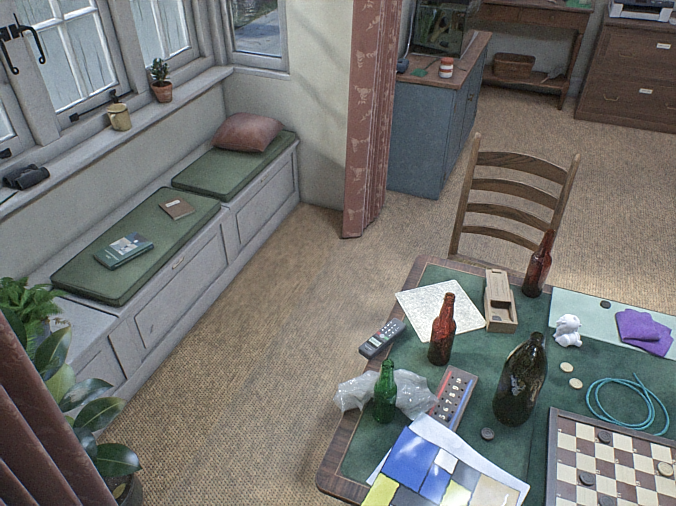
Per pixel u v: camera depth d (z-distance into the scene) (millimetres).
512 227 3039
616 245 2908
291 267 2754
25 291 1626
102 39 2205
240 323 2438
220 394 2129
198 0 2617
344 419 1222
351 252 2854
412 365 1346
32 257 2044
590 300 1531
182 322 2326
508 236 2035
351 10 2414
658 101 3896
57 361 1160
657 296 2587
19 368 920
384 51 2417
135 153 2437
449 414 1189
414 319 1468
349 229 2889
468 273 1628
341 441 1177
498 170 3555
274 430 2001
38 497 1143
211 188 2445
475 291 1564
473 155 1918
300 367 2237
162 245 2097
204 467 1883
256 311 2499
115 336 1927
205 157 2669
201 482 1840
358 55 2288
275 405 2088
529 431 1197
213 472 1868
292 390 2145
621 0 3693
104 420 1463
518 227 3039
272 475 1860
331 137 2876
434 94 2855
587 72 4108
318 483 1101
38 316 1616
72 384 1429
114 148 2306
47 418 1028
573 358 1364
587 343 1404
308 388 2153
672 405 1252
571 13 3879
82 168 2167
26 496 993
